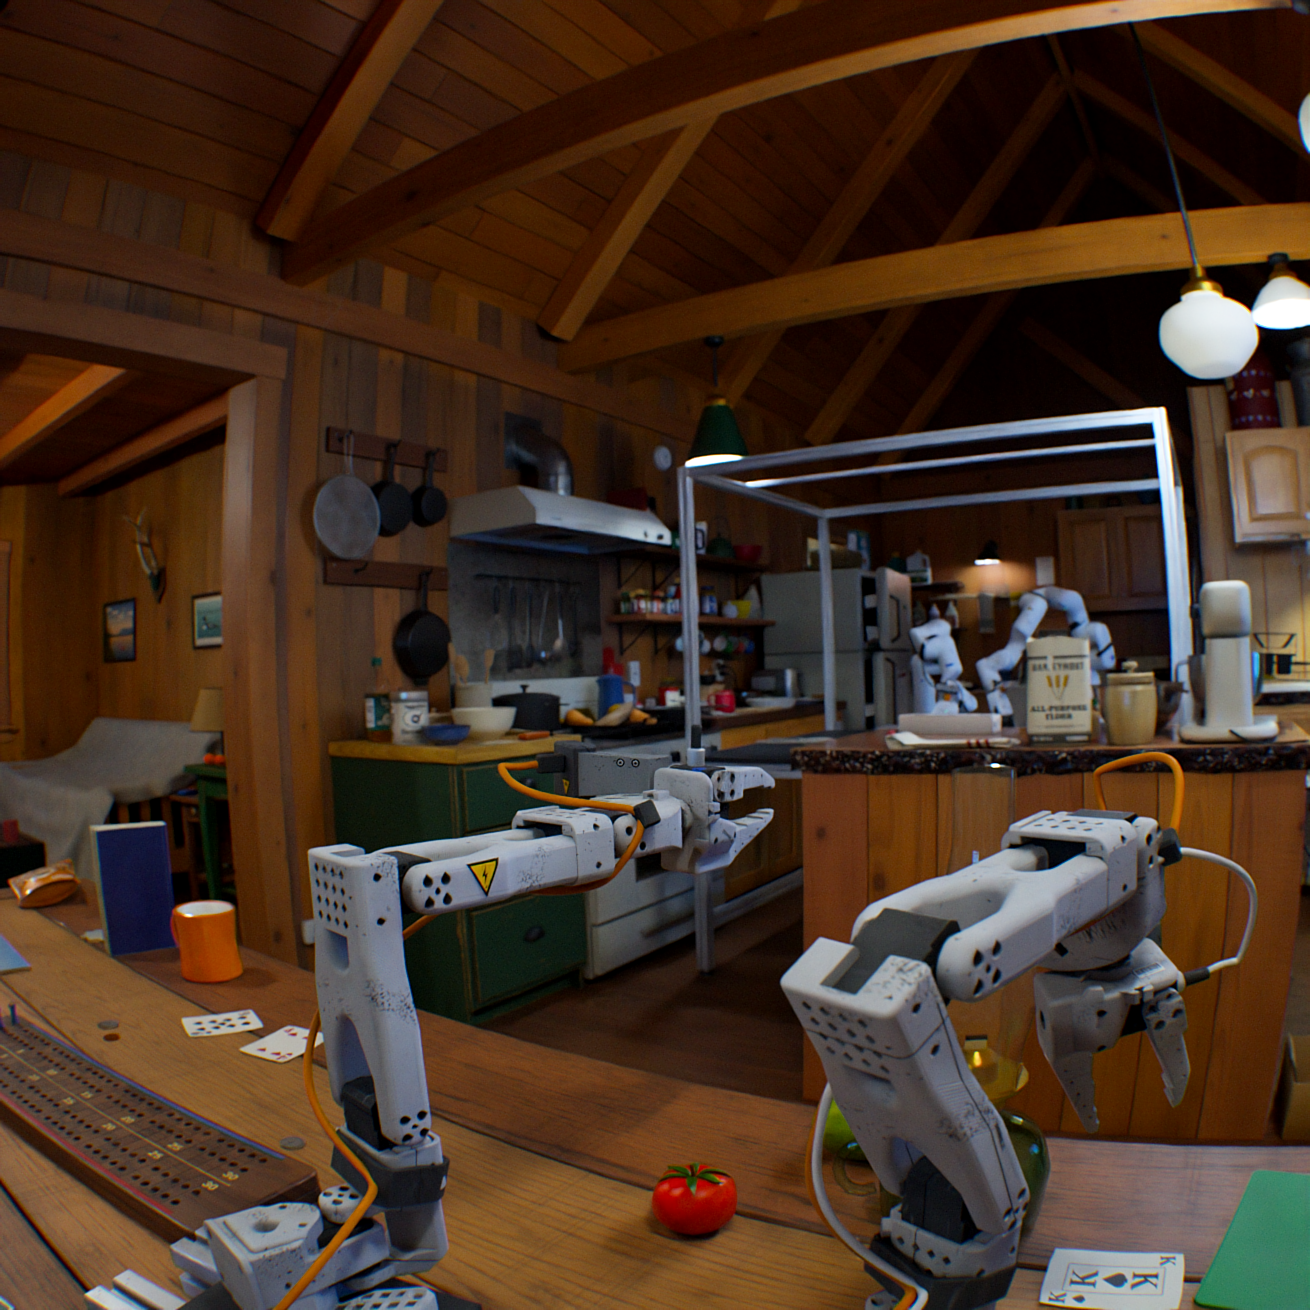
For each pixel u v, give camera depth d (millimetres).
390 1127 382
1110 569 6432
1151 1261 429
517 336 3969
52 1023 815
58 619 5407
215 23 2147
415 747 2829
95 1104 607
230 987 1012
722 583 5423
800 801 4717
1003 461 7170
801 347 5698
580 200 3734
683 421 5080
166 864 1158
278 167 2692
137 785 4007
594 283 3971
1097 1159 573
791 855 4617
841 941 2213
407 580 3390
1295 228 2499
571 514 3541
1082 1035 377
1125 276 6541
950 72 4475
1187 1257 423
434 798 2801
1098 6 1485
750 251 4727
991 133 5401
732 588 5521
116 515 5514
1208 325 1856
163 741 4825
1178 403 6375
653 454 4859
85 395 3522
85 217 2221
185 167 2444
